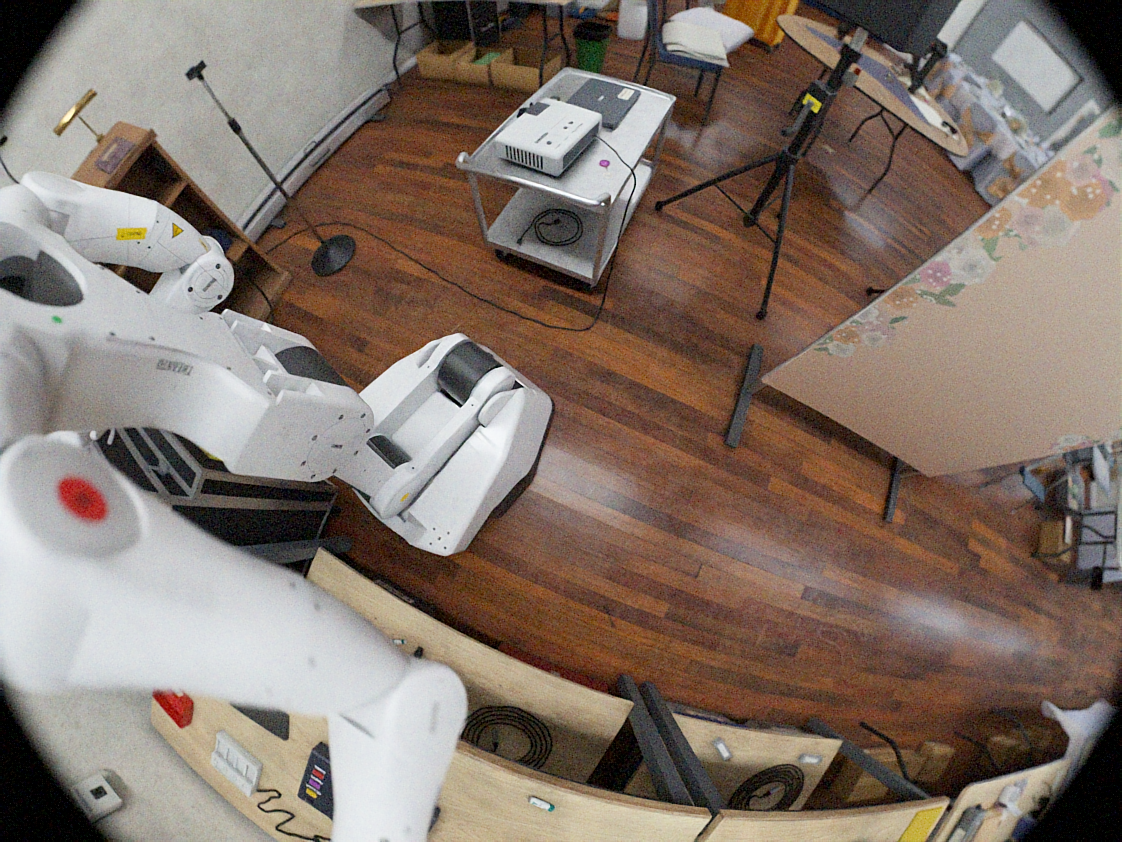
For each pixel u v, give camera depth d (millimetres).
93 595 62
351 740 177
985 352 532
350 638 182
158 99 719
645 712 871
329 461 491
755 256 1609
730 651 1155
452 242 1582
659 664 1146
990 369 553
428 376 942
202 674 97
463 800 415
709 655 1153
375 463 699
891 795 841
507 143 949
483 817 405
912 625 1139
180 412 257
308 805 373
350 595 970
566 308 1499
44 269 101
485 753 466
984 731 862
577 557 1251
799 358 997
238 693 111
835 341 845
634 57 2137
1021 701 867
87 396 140
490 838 389
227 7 698
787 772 800
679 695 1110
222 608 118
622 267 1560
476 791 423
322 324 1467
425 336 1456
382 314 1481
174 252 302
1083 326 279
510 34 2240
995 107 1759
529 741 865
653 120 1125
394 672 201
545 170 990
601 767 1021
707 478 1331
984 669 1007
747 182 1756
